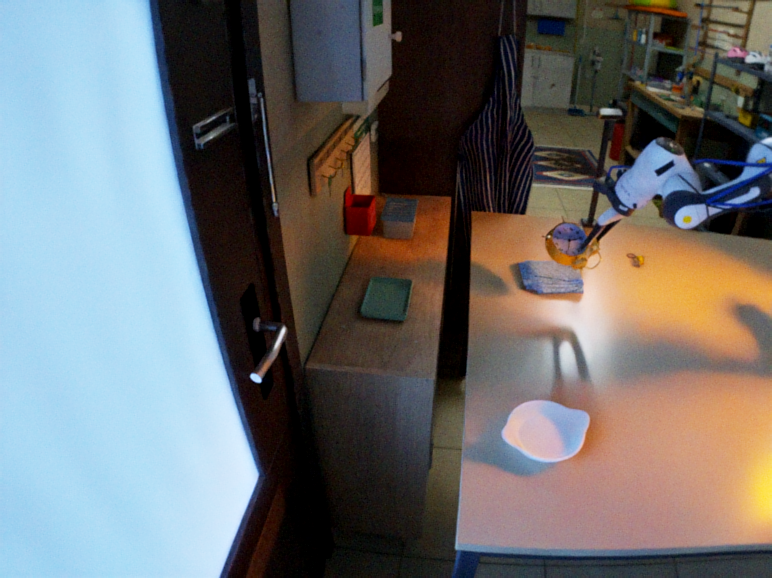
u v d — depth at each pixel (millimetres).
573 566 1393
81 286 410
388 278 1370
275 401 938
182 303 601
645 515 740
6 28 281
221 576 712
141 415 516
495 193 1849
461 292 2205
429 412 1118
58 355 381
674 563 1342
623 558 726
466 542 732
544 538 727
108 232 445
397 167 1925
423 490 1302
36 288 352
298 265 1019
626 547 693
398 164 1918
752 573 1258
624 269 1436
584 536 722
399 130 1840
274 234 834
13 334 327
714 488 763
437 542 1510
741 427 878
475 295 1331
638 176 1022
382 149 1893
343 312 1272
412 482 1287
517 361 1102
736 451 827
